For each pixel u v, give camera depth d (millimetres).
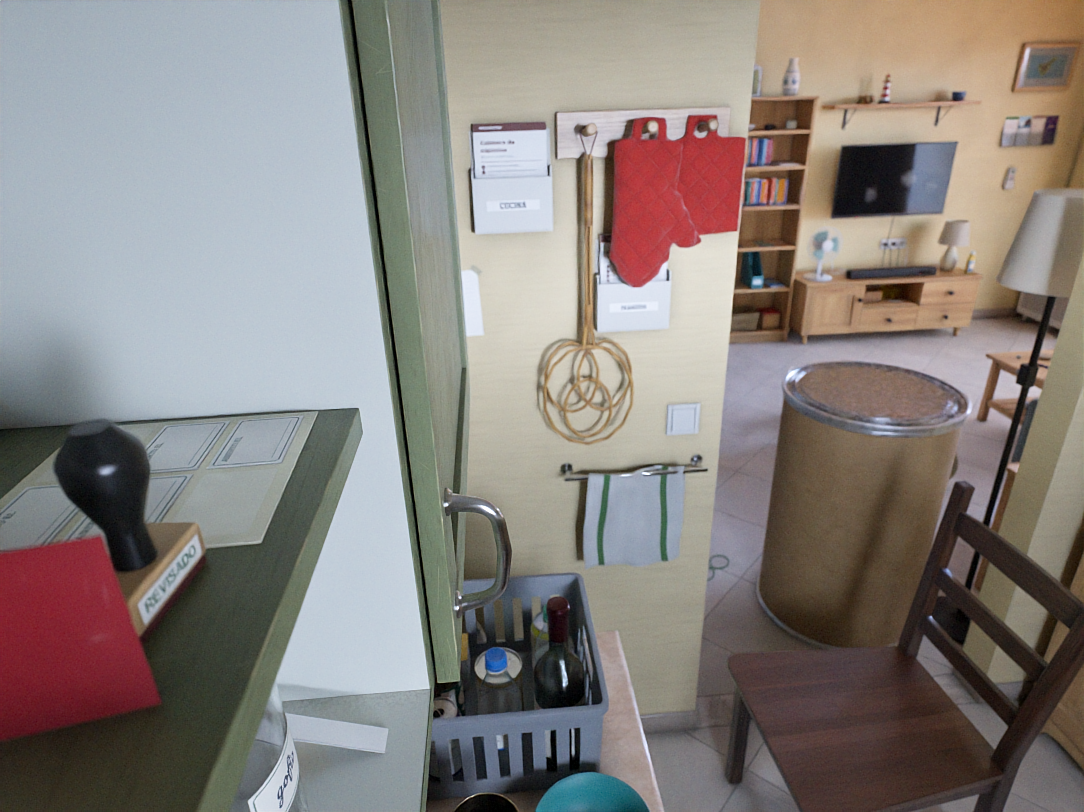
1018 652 1472
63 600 183
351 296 377
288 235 360
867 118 5077
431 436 439
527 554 1815
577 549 1822
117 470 217
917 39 4879
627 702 1145
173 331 377
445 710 998
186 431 376
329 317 381
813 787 1475
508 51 1316
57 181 341
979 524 1593
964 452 3713
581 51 1327
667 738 2117
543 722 938
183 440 366
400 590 463
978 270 5653
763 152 4872
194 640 231
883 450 2079
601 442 1692
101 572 184
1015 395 4373
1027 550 1959
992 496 2308
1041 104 5138
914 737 1584
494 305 1524
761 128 5022
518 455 1688
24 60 318
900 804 1439
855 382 2357
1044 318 2044
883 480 2119
